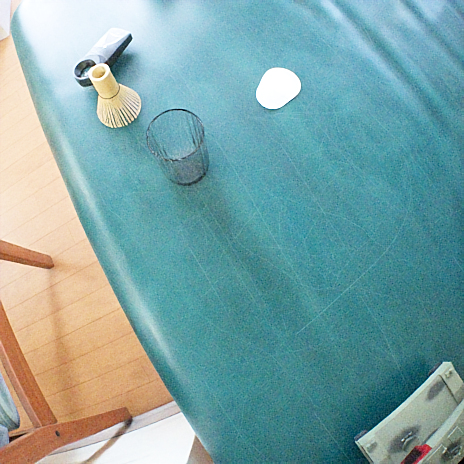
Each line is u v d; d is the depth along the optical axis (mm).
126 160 500
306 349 386
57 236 1029
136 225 470
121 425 817
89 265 986
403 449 256
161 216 468
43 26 632
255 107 499
